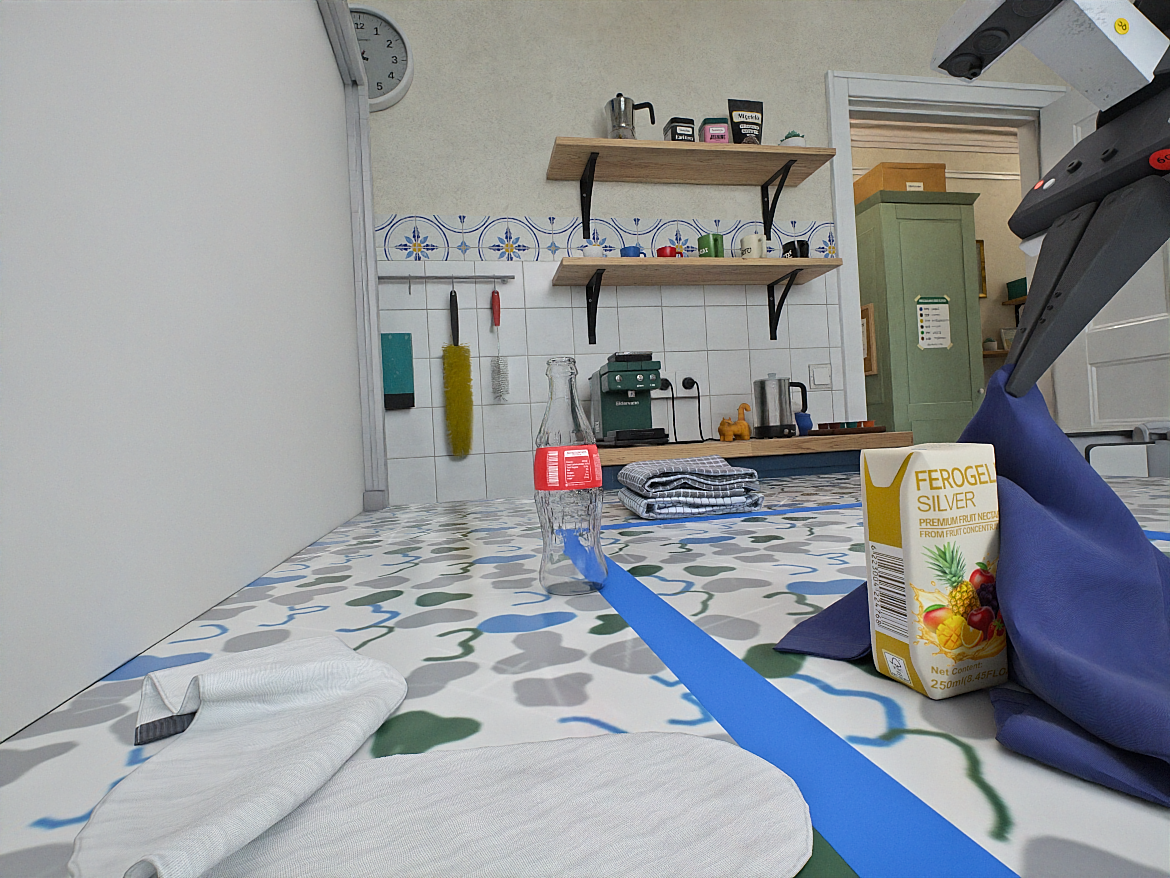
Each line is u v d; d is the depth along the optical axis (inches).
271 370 24.61
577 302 74.87
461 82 72.93
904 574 9.51
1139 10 10.86
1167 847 5.97
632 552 22.83
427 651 12.95
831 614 12.91
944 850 6.09
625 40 76.92
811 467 62.15
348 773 8.01
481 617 15.29
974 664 9.36
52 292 11.47
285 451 25.95
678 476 31.30
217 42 20.59
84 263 12.51
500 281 73.13
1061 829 6.32
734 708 9.47
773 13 80.89
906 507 9.39
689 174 75.03
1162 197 9.65
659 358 76.73
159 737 9.47
